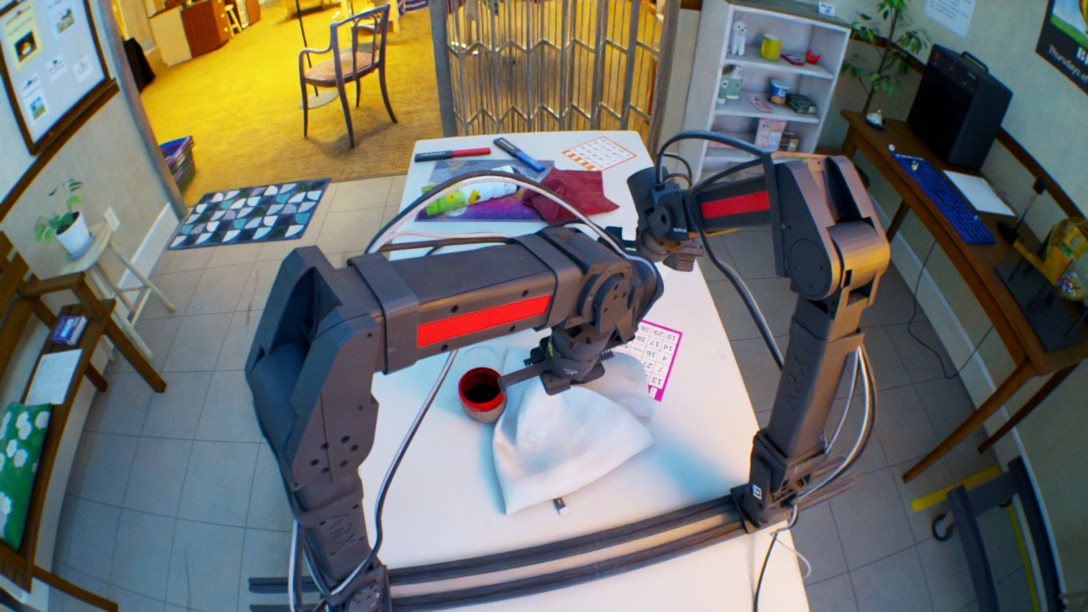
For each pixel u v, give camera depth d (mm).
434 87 3156
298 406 237
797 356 431
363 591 412
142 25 5451
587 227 986
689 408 718
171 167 2241
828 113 2133
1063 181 952
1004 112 1112
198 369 1604
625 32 4073
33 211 1095
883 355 1687
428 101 3000
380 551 569
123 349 1299
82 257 1246
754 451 530
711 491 630
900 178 1296
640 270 482
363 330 225
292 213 2210
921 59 1577
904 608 1043
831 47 1655
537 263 358
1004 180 1264
